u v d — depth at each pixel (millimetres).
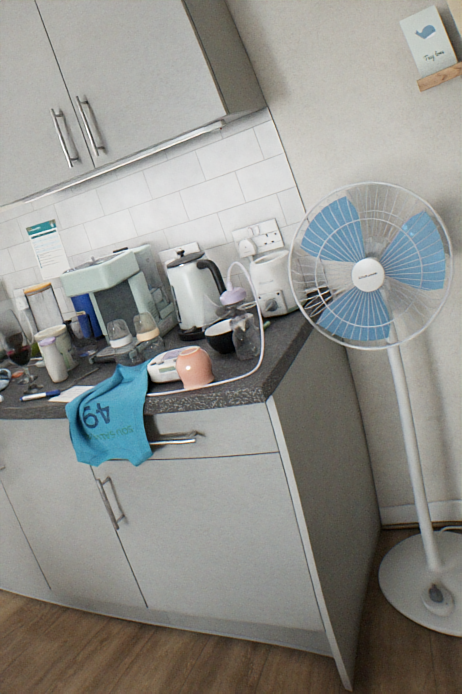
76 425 1285
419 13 1168
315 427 1156
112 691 1130
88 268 1605
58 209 2068
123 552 1322
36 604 1648
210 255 1716
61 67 1589
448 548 1136
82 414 1283
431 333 1306
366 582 1170
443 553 1125
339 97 1435
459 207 1247
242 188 1631
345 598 1043
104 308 1723
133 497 1282
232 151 1639
